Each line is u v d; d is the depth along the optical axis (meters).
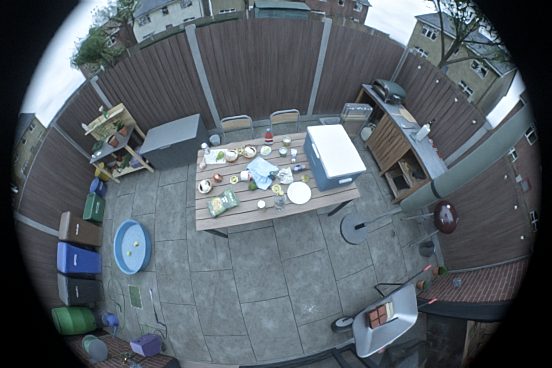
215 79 1.657
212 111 2.103
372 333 0.927
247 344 1.151
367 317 1.057
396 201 1.916
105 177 1.988
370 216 1.940
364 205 2.017
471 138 0.863
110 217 1.737
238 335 1.209
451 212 1.045
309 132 1.249
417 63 1.299
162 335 1.019
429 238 1.716
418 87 1.501
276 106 2.322
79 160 1.382
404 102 1.906
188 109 1.927
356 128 2.146
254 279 1.570
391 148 1.865
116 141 1.422
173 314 1.231
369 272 1.578
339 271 1.612
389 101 1.878
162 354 0.837
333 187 1.271
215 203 1.158
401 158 1.816
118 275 1.312
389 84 1.666
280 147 1.510
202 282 1.503
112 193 1.955
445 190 0.561
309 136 1.273
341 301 1.425
